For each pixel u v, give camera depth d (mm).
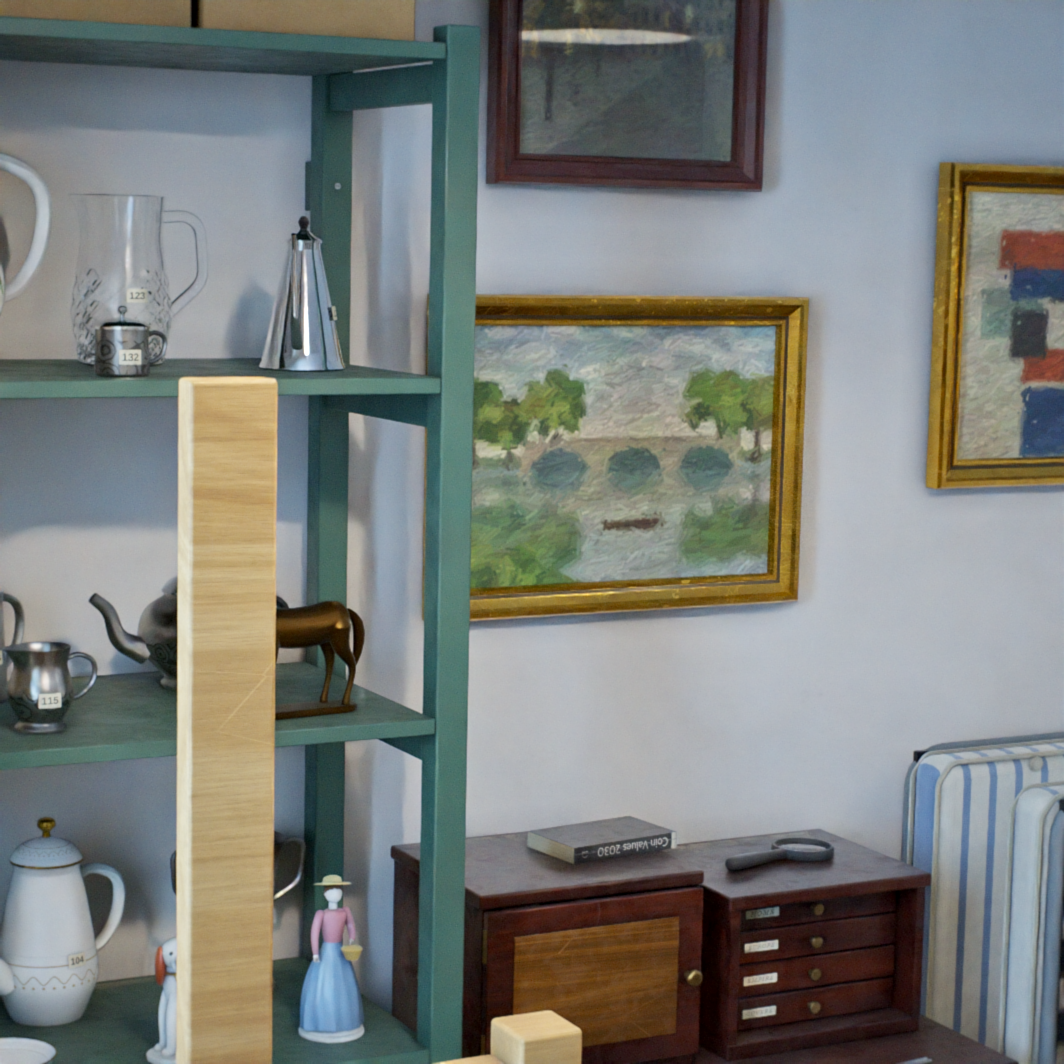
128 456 2956
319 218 2966
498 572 3188
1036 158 3528
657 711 3345
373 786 3160
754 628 3401
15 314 2872
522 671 3241
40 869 2795
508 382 3160
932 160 3445
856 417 3438
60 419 2912
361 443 3095
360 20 2629
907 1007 3235
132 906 3028
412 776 3184
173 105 2930
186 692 1299
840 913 3203
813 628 3447
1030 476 3546
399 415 2797
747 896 3078
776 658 3424
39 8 2463
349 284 2986
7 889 2951
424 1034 2780
